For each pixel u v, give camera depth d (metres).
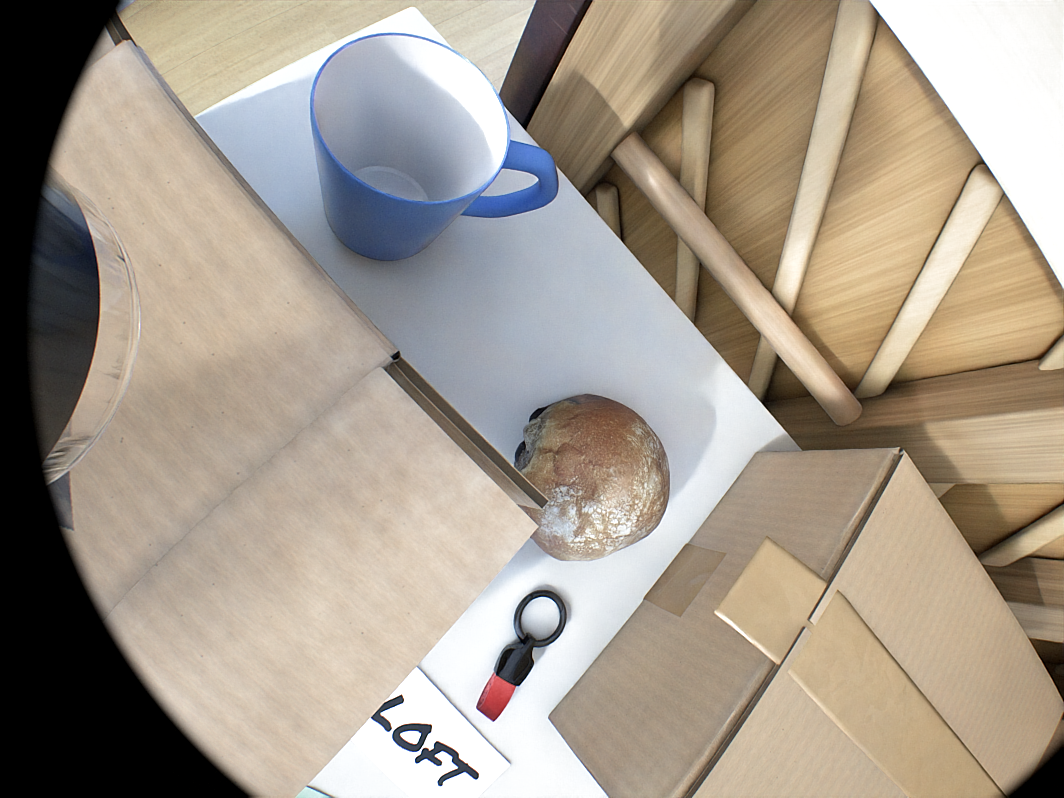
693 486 0.377
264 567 0.131
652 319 0.393
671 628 0.294
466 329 0.330
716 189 0.437
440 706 0.273
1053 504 0.415
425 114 0.284
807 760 0.221
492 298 0.342
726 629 0.264
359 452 0.149
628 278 0.392
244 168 0.290
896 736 0.246
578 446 0.290
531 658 0.294
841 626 0.244
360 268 0.310
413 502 0.152
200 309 0.138
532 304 0.353
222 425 0.134
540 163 0.280
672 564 0.351
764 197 0.410
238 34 0.972
